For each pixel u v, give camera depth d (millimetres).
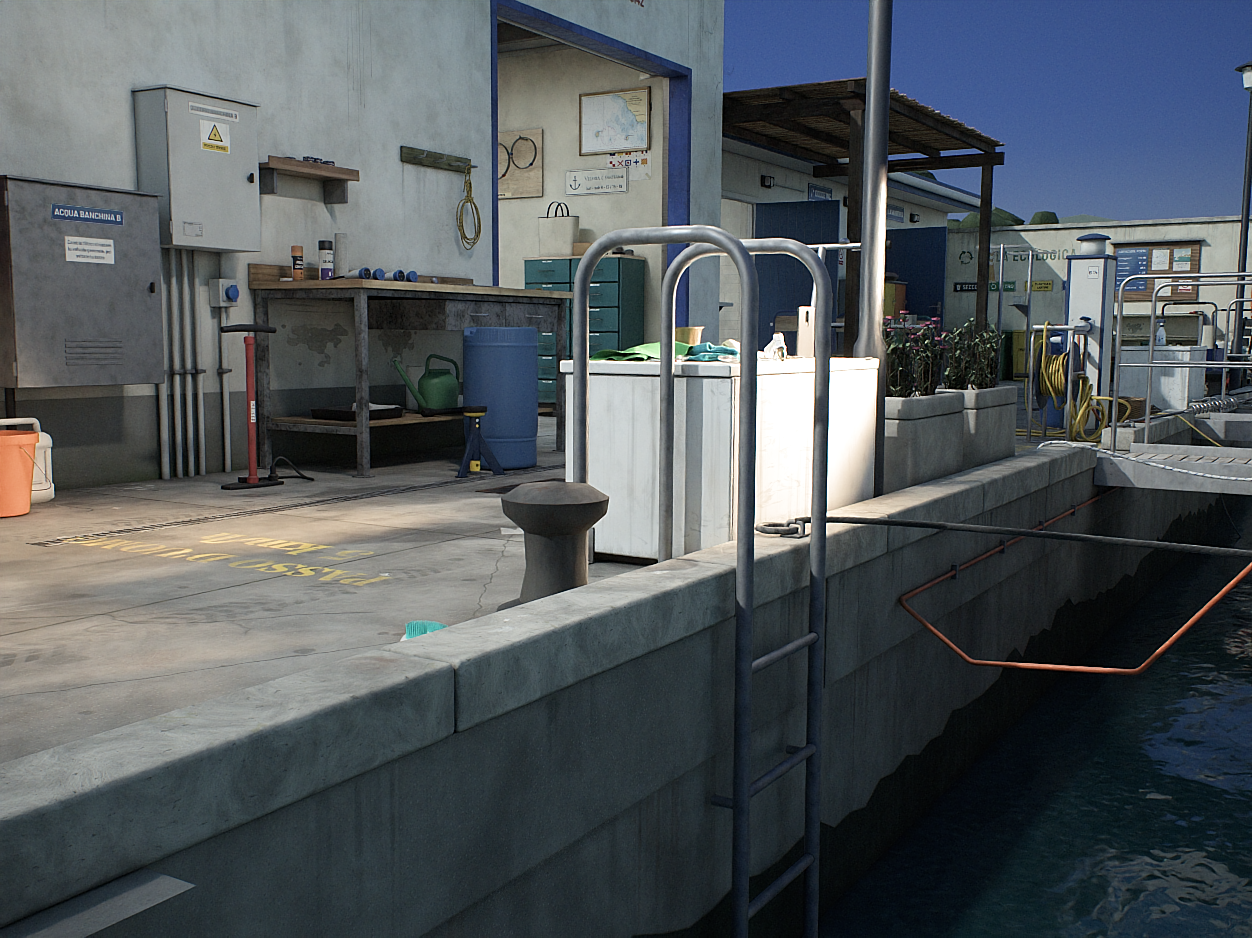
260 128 5677
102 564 3374
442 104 6724
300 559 3467
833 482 3790
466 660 1967
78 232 4658
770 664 2798
